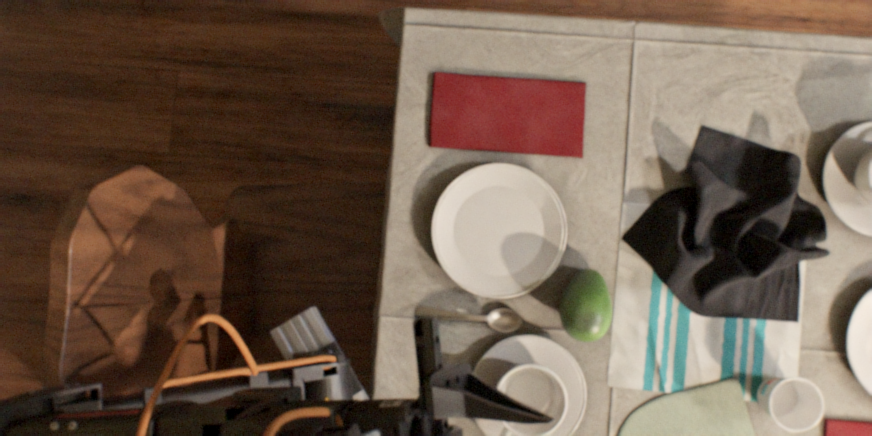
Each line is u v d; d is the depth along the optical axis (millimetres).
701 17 1792
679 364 1003
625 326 1009
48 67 1830
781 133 1020
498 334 1013
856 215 996
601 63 1033
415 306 1019
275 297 1318
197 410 628
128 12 1833
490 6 1808
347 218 1323
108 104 1819
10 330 1792
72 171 1812
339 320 1312
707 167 1018
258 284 1320
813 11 1785
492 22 1041
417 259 1023
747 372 1000
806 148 1018
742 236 1005
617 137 1026
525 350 998
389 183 1032
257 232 1326
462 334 1015
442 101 1029
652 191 1020
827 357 999
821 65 1024
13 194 1812
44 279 1797
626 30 1035
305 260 1320
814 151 1017
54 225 1805
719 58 1029
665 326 1007
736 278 963
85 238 855
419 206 1027
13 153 1818
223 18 1825
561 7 1803
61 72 1828
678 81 1028
